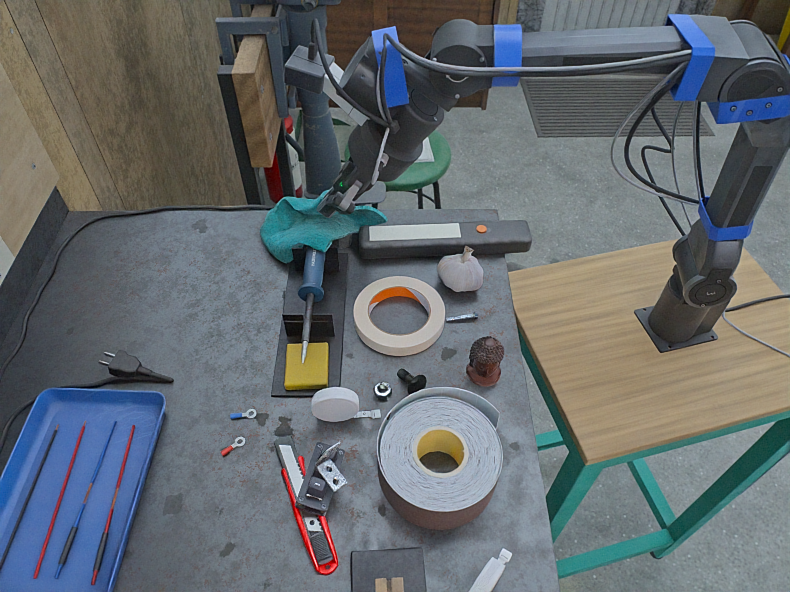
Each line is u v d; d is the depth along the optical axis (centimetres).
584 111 255.3
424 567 56.3
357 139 66.1
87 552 57.8
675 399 78.8
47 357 73.0
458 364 72.3
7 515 60.0
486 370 68.5
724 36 53.9
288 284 80.0
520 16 258.8
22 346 74.0
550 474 152.3
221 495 61.9
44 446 65.0
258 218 88.8
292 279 80.5
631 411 77.7
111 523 59.7
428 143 166.4
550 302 89.5
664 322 82.7
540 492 62.1
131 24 115.3
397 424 61.6
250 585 56.3
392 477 58.0
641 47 54.0
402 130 62.7
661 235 207.9
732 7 254.5
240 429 66.8
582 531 143.0
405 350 72.2
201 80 159.3
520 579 56.6
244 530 59.6
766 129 56.8
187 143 148.6
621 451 74.2
